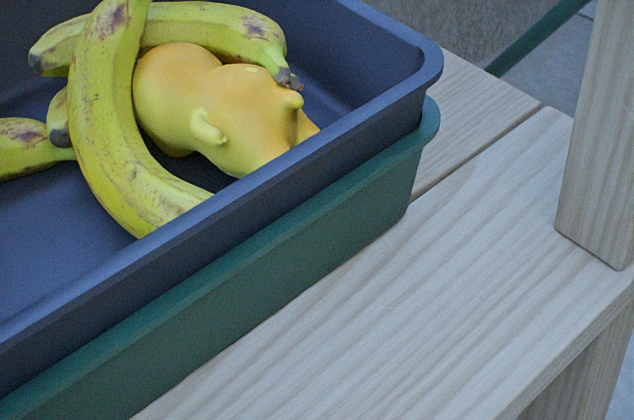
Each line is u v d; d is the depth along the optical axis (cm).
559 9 65.3
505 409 32.0
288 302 37.0
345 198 33.5
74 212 37.6
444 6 98.6
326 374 33.6
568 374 43.1
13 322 24.8
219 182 38.6
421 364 33.7
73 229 36.6
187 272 30.0
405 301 36.5
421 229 40.2
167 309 28.9
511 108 47.9
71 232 36.5
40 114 44.4
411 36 37.0
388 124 34.6
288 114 35.7
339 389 33.0
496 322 35.2
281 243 32.9
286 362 34.3
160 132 37.3
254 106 34.9
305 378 33.5
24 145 38.7
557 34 114.7
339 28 41.0
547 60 109.5
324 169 32.9
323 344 34.9
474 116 47.6
